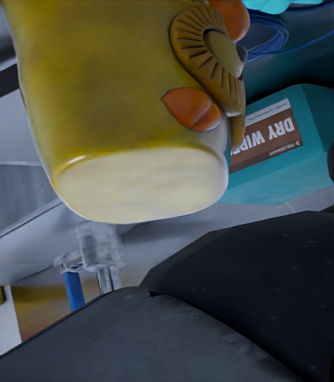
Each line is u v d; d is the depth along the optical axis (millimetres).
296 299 77
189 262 86
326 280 78
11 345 1340
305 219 90
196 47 306
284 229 87
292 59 619
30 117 314
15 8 332
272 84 661
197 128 288
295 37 583
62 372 75
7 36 519
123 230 1058
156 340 75
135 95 294
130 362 74
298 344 75
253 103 684
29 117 316
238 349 74
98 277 979
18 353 81
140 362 74
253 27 558
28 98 315
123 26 310
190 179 324
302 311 76
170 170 309
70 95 299
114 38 308
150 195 337
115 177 307
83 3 316
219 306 79
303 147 643
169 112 289
